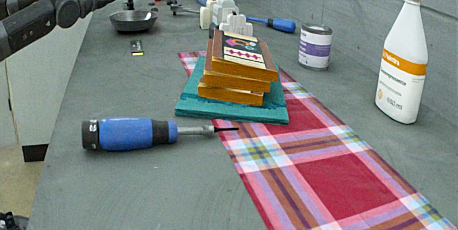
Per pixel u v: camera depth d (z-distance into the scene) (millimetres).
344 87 651
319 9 1048
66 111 502
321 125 505
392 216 329
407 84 502
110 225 307
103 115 498
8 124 1823
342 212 337
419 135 491
